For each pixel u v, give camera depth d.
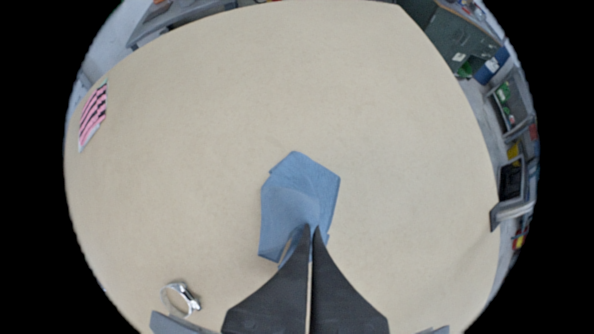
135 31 0.507
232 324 0.053
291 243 0.271
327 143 0.328
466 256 0.276
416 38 0.438
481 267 0.264
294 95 0.351
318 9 0.438
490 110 1.526
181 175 0.299
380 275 0.270
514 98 1.219
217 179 0.302
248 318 0.057
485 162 0.340
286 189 0.222
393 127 0.344
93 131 0.296
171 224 0.275
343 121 0.341
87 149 0.293
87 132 0.279
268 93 0.349
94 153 0.293
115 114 0.325
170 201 0.286
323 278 0.084
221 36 0.393
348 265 0.275
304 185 0.290
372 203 0.304
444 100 0.377
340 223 0.293
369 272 0.272
